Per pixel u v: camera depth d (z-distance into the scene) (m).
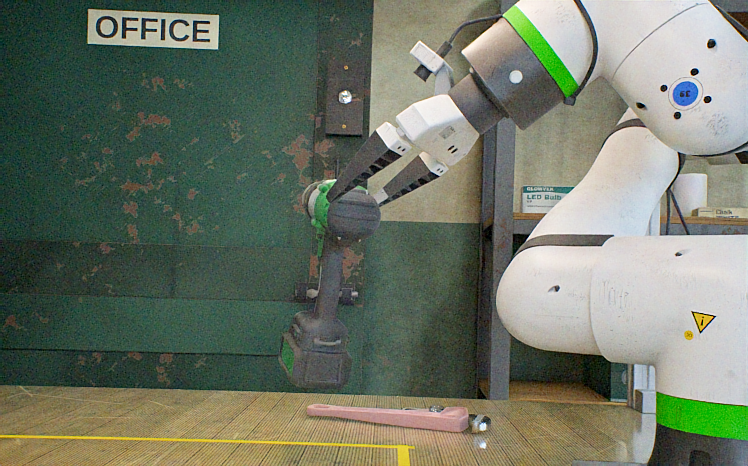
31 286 1.628
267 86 1.647
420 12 2.001
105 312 1.625
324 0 1.651
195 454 0.931
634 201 0.972
